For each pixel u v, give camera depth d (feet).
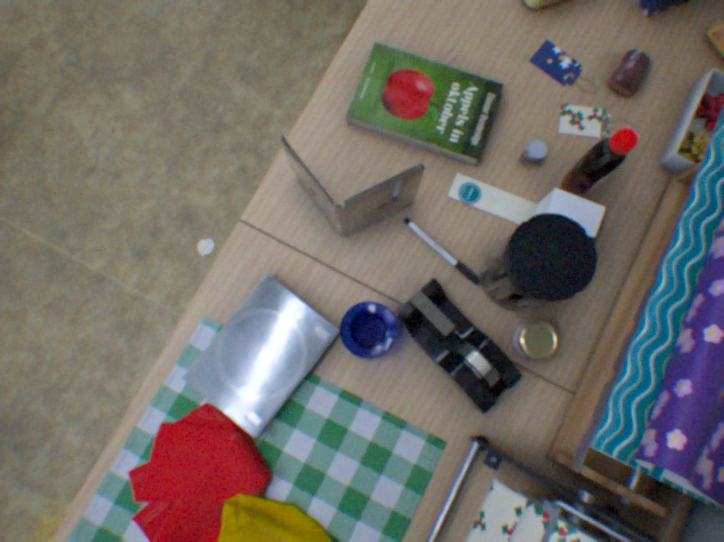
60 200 5.739
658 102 2.791
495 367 2.365
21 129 5.885
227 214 5.720
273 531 2.268
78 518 2.409
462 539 2.401
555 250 2.129
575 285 2.103
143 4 6.171
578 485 2.445
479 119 2.678
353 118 2.679
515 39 2.853
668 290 2.089
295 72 6.025
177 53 6.061
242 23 6.133
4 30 6.103
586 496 1.988
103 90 5.974
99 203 5.735
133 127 5.895
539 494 2.437
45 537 5.128
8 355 5.439
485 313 2.586
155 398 2.504
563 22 2.873
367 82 2.712
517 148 2.741
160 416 2.489
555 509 1.852
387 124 2.671
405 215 2.674
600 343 2.517
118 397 5.369
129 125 5.899
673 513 2.244
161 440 2.444
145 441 2.468
